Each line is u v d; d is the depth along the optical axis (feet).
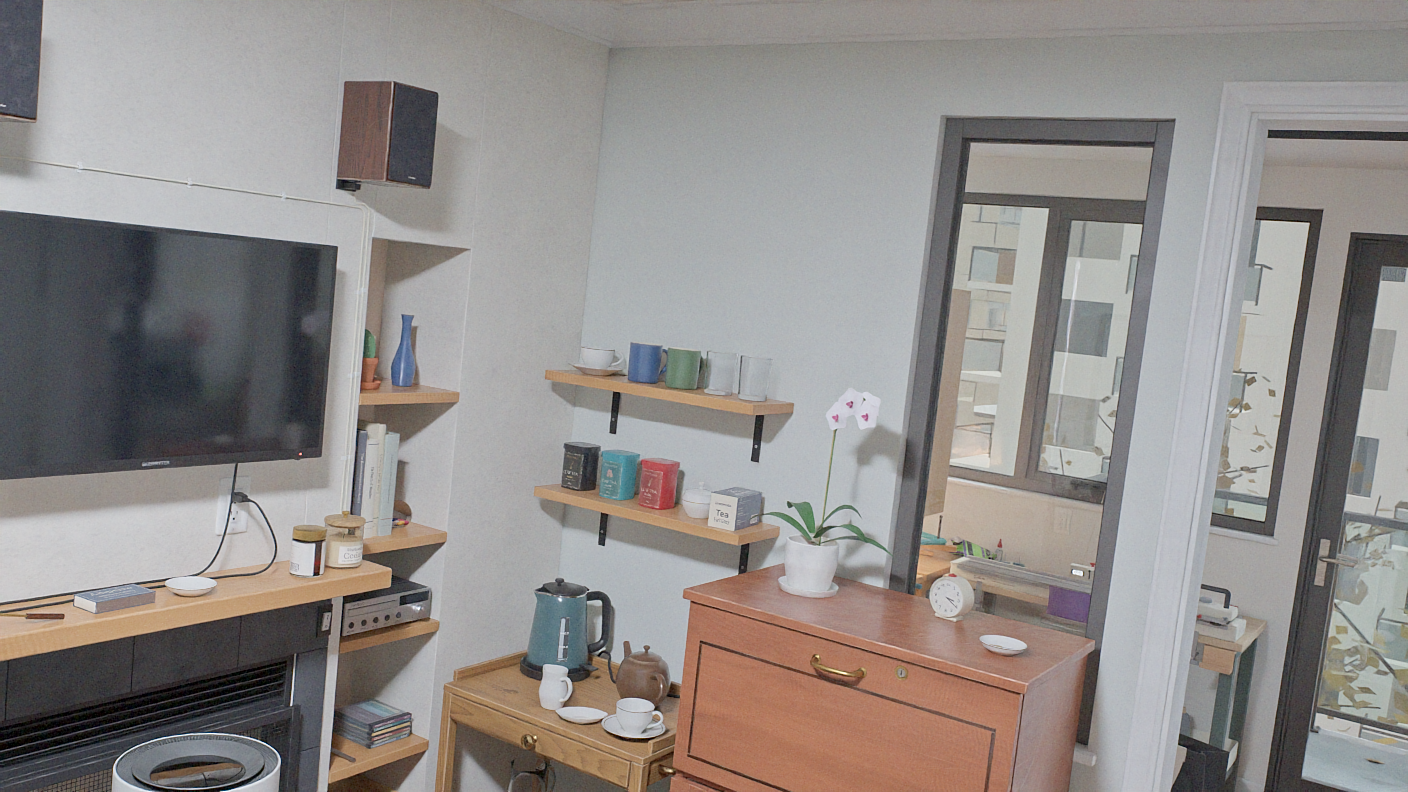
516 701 9.406
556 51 9.939
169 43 7.190
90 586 7.257
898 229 9.029
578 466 10.190
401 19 8.583
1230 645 13.936
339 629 8.896
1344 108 7.356
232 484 7.711
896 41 9.011
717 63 9.886
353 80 8.317
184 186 7.396
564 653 9.955
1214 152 7.755
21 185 6.606
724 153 9.864
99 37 6.844
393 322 9.962
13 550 6.848
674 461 9.901
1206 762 13.223
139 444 7.010
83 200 6.898
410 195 8.876
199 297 7.195
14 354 6.357
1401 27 7.203
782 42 9.531
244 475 8.038
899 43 8.998
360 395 8.744
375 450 9.105
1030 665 7.432
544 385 10.395
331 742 9.557
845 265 9.277
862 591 8.871
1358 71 7.345
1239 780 15.463
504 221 9.717
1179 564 7.931
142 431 7.014
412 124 7.959
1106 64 8.170
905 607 8.535
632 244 10.395
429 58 8.843
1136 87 8.065
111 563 7.347
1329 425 15.069
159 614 7.035
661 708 9.594
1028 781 7.493
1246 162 7.698
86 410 6.721
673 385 9.628
